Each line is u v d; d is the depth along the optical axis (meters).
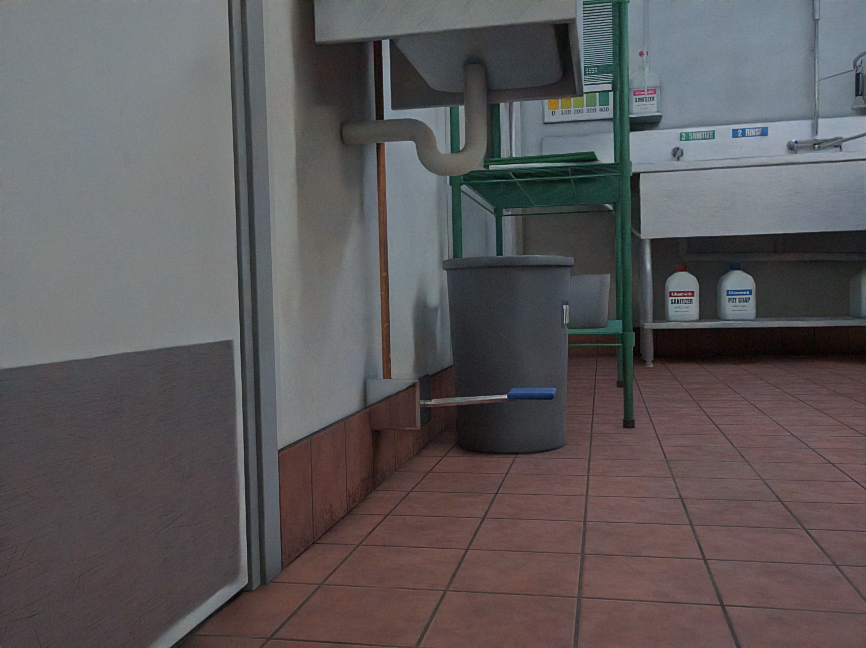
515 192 2.499
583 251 4.254
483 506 1.298
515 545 1.093
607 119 4.201
